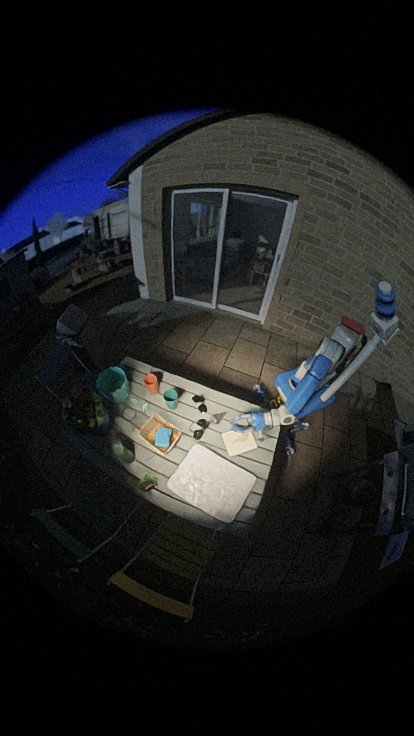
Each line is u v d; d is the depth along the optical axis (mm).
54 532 296
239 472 701
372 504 1050
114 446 605
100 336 2218
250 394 1853
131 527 946
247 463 760
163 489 649
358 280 1375
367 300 1487
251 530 1045
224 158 693
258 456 784
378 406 1915
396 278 998
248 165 738
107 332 2279
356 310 1681
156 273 2418
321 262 1469
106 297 2985
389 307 337
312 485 1288
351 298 1605
